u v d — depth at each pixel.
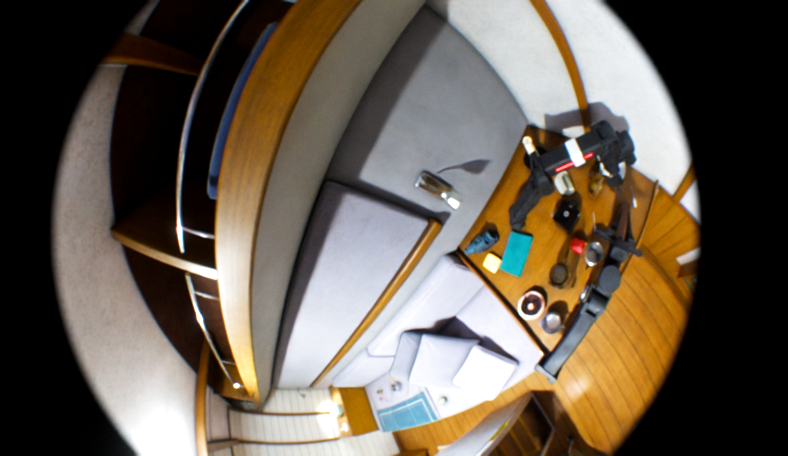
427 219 0.726
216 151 0.200
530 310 0.530
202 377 0.504
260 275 0.388
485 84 0.490
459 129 0.578
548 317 0.462
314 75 0.204
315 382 1.464
